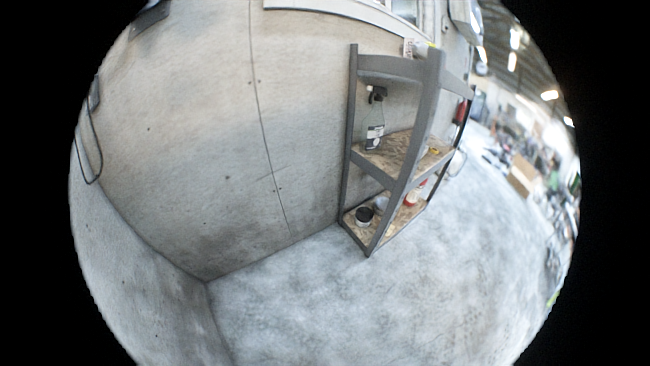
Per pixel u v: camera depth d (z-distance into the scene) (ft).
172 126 0.872
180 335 0.737
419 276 2.458
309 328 1.901
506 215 3.187
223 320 1.780
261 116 1.363
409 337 1.605
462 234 3.013
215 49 0.717
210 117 1.073
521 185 3.858
